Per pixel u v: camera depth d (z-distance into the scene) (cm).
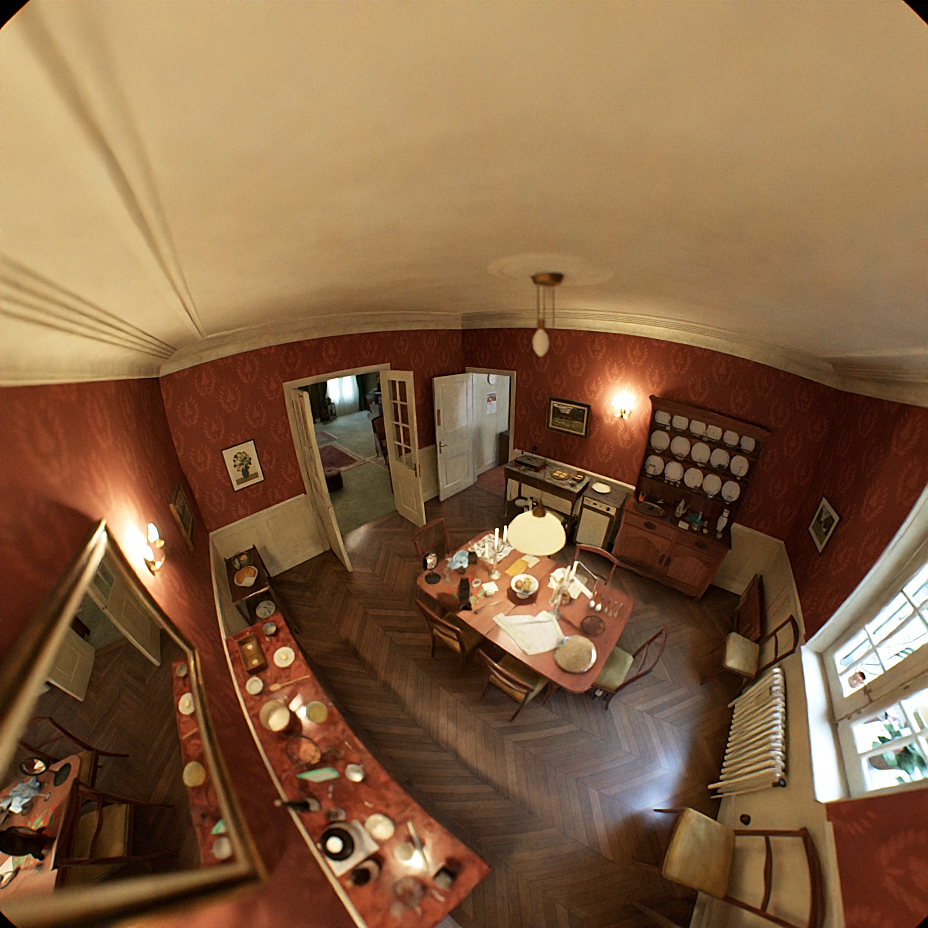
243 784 42.4
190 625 95.4
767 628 151.4
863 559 58.5
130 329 57.3
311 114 14.1
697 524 248.8
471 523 441.3
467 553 270.8
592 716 166.4
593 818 82.7
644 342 265.0
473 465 544.0
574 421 365.6
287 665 128.4
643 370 278.5
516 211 56.0
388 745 150.9
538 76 11.1
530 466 403.1
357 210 49.3
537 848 69.6
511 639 182.6
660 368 262.8
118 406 76.6
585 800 97.8
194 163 12.9
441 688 206.2
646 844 53.1
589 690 191.0
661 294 121.2
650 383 277.8
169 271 39.0
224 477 247.6
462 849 45.8
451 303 253.2
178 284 49.8
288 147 19.1
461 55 8.8
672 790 82.3
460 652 205.1
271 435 281.8
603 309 228.2
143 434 112.1
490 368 435.1
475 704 191.2
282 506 312.7
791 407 158.0
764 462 197.7
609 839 64.7
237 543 273.2
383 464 647.3
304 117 14.2
